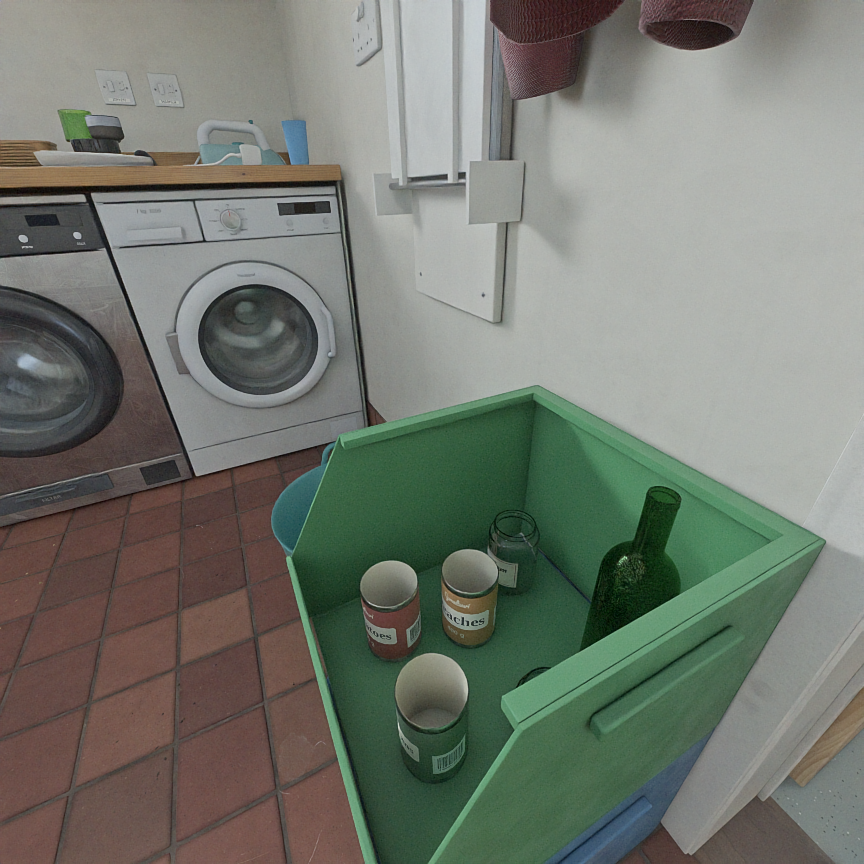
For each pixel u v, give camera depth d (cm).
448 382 93.6
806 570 34.8
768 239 34.2
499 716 49.2
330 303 136.5
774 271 34.3
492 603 53.8
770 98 31.9
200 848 62.1
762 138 32.9
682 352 43.1
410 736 40.2
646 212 42.9
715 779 51.7
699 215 38.4
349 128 109.2
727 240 36.9
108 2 125.3
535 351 64.2
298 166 112.0
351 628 59.7
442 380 96.1
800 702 40.7
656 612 28.5
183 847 62.3
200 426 135.2
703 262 39.1
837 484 33.4
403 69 67.4
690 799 56.4
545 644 56.8
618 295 48.3
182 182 102.9
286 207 119.1
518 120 55.5
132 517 127.3
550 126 51.1
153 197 105.7
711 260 38.5
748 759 46.8
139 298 113.6
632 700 27.0
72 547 117.0
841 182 29.5
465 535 69.0
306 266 128.6
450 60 54.6
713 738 50.5
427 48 60.2
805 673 39.0
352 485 54.5
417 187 72.7
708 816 54.2
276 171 110.3
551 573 67.2
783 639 40.1
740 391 38.9
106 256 106.8
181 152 145.8
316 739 74.1
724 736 49.0
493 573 56.4
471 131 55.8
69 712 79.4
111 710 79.3
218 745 73.7
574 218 51.3
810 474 35.5
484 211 56.4
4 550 116.8
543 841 35.2
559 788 30.4
